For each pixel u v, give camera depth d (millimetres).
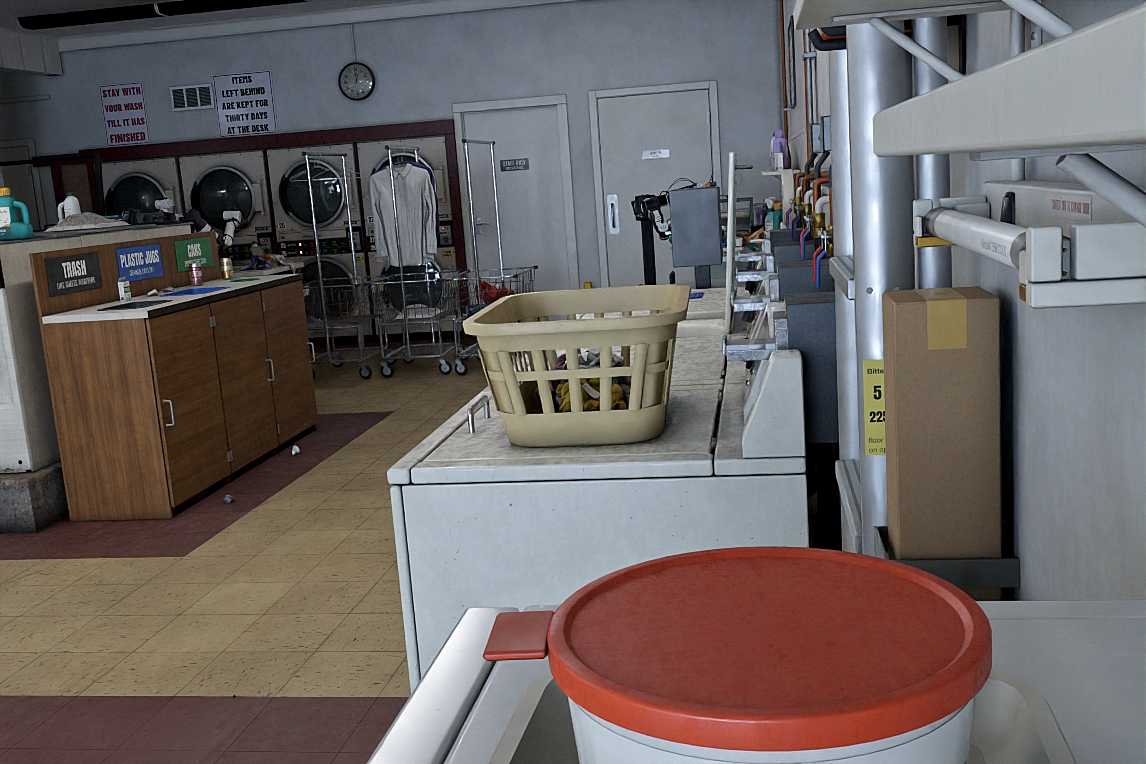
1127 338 763
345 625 3696
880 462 1302
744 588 365
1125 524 784
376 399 7656
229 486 5608
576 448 1983
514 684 486
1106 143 174
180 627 3785
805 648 317
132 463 5083
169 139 10515
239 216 8336
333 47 10116
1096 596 862
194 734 3015
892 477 1171
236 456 5711
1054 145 203
